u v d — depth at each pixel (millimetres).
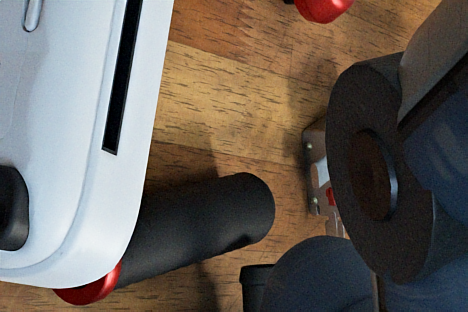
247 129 611
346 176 108
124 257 479
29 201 306
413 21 776
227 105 595
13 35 318
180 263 521
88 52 314
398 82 98
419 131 94
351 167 106
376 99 100
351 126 105
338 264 157
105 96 318
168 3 339
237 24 599
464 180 92
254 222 561
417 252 99
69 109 310
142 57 330
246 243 567
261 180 576
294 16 646
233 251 606
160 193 523
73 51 312
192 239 519
